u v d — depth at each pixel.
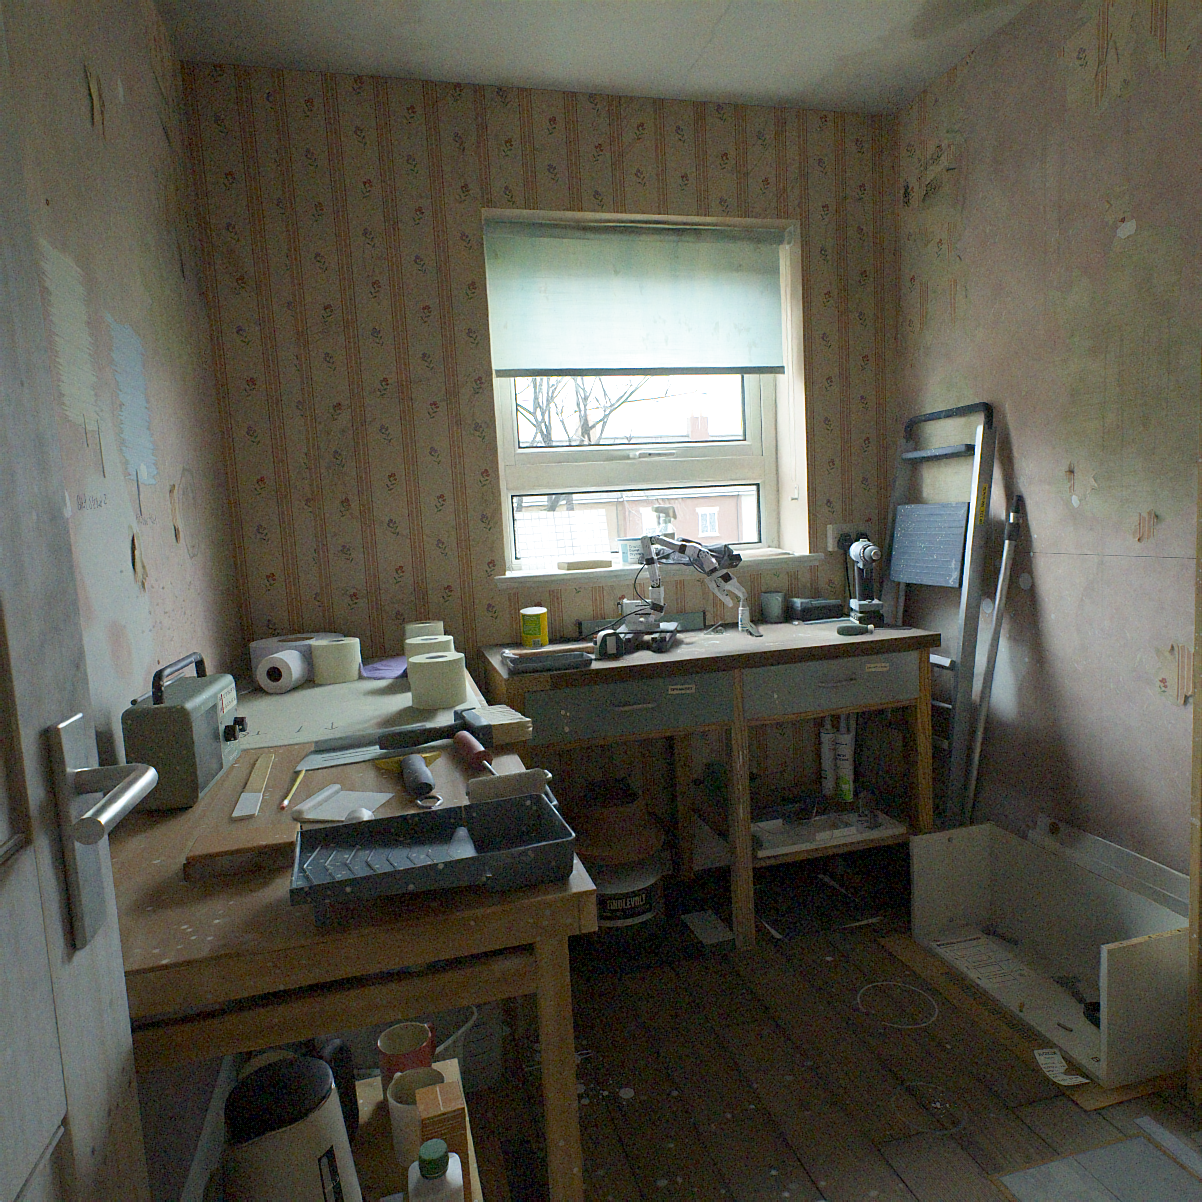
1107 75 1.872
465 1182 1.014
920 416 2.546
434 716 1.554
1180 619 1.803
